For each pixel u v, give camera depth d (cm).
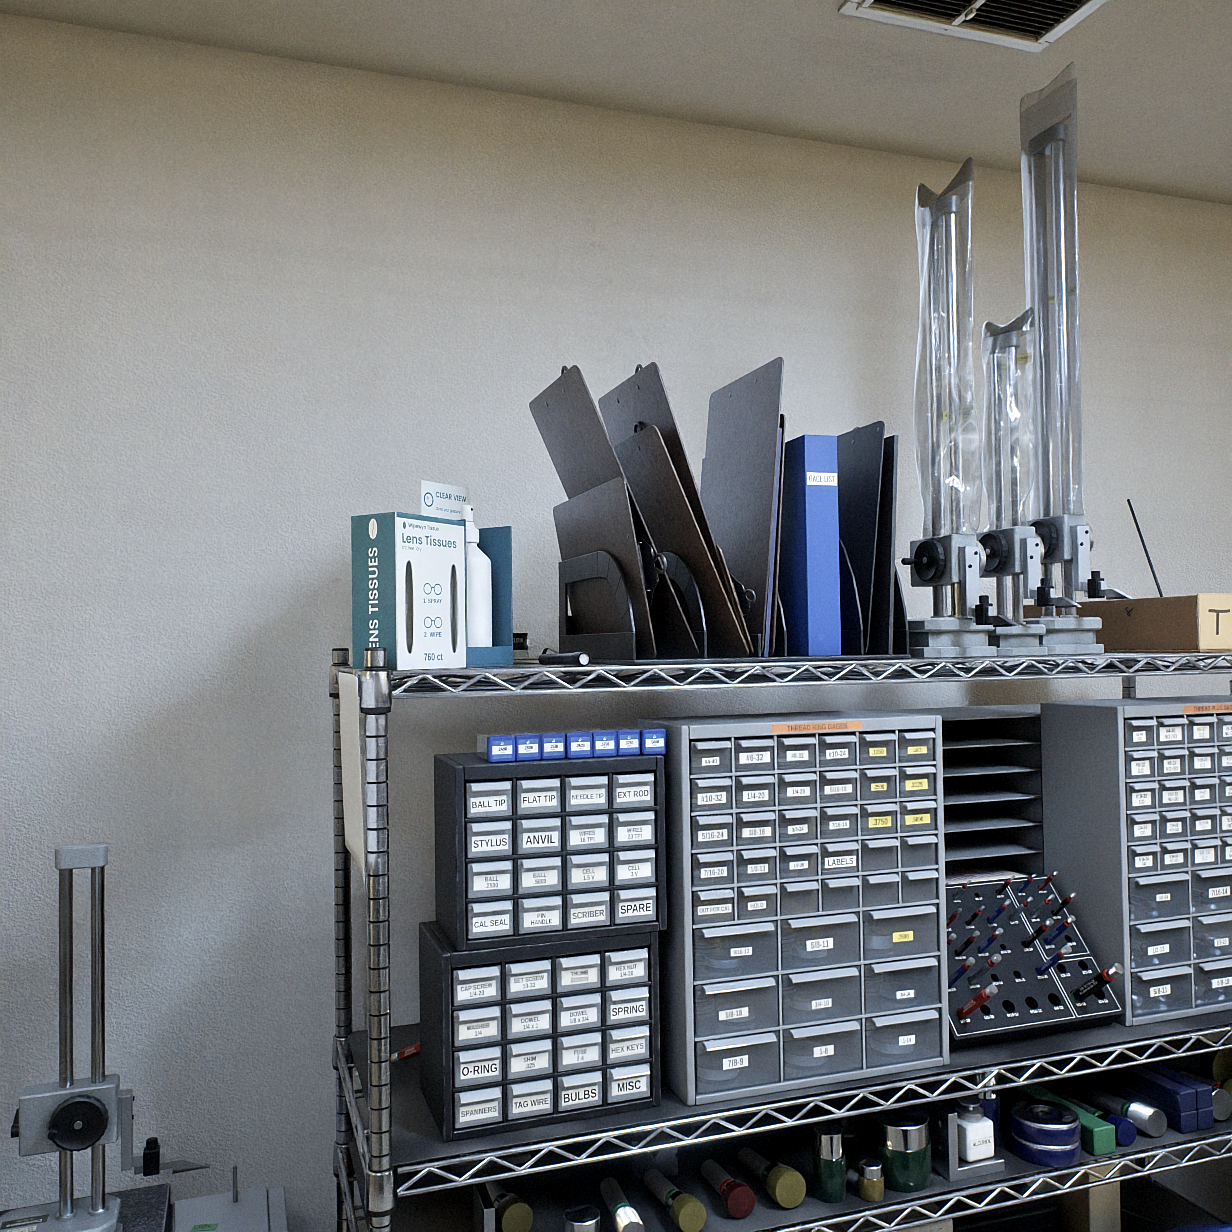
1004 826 173.5
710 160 203.0
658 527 146.1
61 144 166.9
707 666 132.1
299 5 163.8
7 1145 160.8
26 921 162.4
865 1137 157.5
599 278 195.1
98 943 127.4
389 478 181.8
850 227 212.6
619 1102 131.6
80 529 166.2
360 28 170.1
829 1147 139.5
